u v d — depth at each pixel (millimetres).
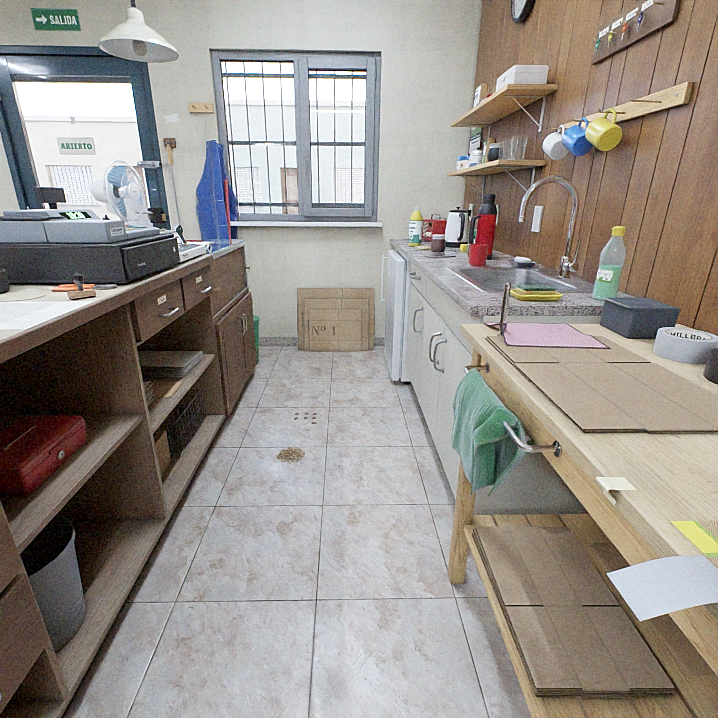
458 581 1354
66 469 1058
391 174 3118
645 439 580
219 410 2195
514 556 1119
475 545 1198
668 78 1181
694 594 354
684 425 602
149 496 1451
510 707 1029
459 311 1454
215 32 2785
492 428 774
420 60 2867
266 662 1125
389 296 2896
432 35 2819
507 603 988
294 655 1142
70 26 2753
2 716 916
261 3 2736
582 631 925
